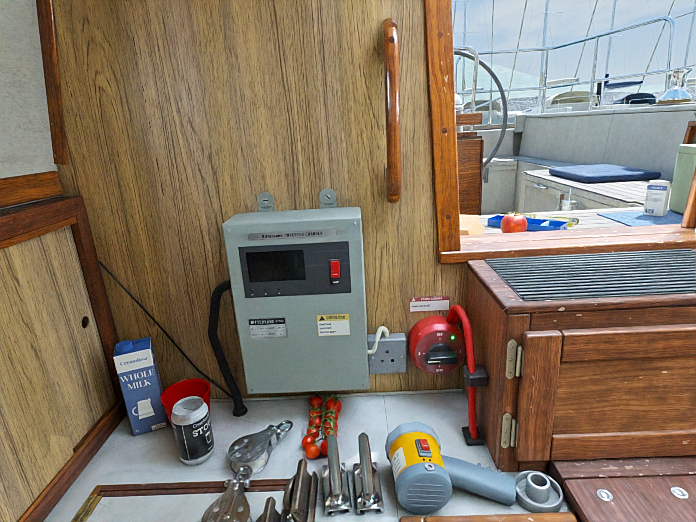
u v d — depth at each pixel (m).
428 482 0.635
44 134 0.780
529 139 3.519
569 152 2.968
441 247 0.844
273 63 0.756
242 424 0.892
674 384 0.657
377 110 0.778
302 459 0.728
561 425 0.683
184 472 0.775
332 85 0.766
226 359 0.943
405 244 0.855
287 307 0.792
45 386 0.717
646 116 2.255
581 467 0.689
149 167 0.815
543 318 0.639
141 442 0.858
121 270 0.882
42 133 0.775
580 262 0.780
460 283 0.879
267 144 0.799
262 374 0.837
